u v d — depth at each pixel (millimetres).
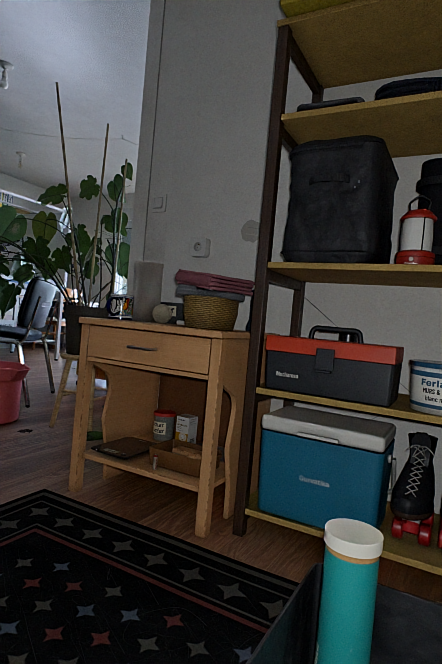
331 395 1261
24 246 2156
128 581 1084
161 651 869
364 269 1213
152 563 1171
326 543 596
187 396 1913
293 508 1304
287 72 1353
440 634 606
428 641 612
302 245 1280
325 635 587
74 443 1585
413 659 620
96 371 3625
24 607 960
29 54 3361
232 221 1843
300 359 1302
